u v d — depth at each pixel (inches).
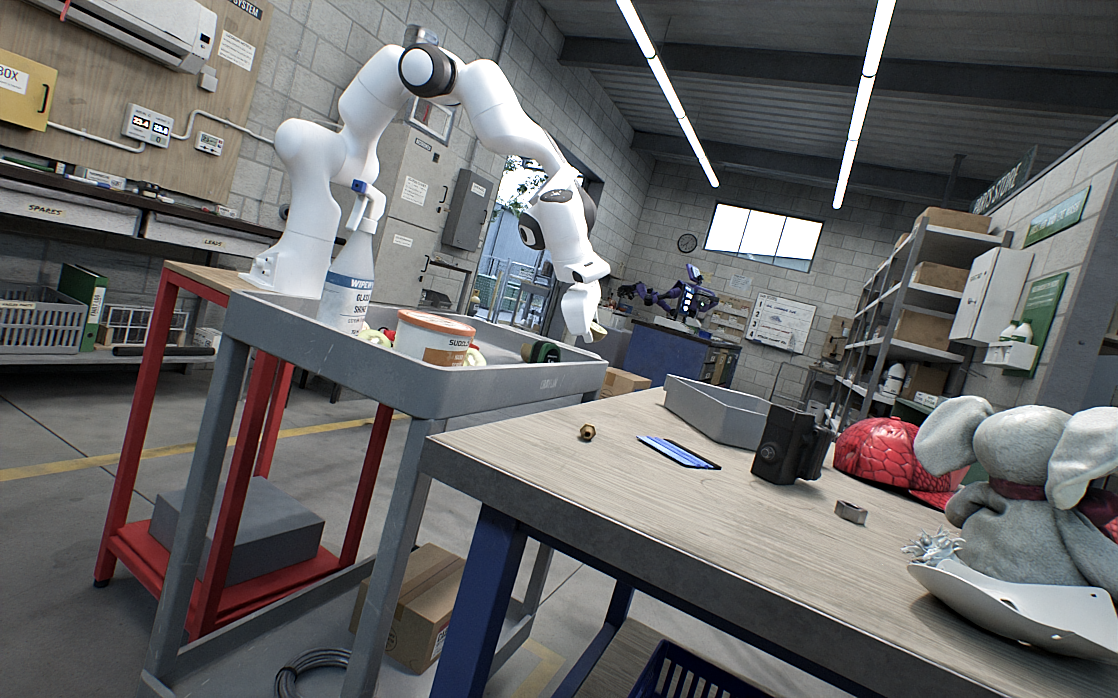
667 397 43.91
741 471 29.73
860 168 257.99
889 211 295.30
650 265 347.41
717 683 36.17
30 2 77.77
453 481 20.84
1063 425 20.46
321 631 45.18
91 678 41.45
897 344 123.82
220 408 33.35
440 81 42.97
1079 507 20.29
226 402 33.61
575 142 245.84
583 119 246.64
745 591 16.46
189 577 34.62
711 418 36.65
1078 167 93.57
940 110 189.10
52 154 85.85
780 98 216.00
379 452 53.95
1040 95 152.94
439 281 186.55
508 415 155.95
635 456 26.86
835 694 65.79
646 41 163.55
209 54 94.75
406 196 125.43
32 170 72.09
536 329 305.35
